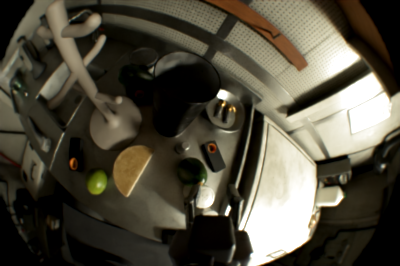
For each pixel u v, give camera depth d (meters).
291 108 0.374
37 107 0.153
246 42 0.258
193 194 0.131
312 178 0.506
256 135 0.430
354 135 0.228
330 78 0.186
